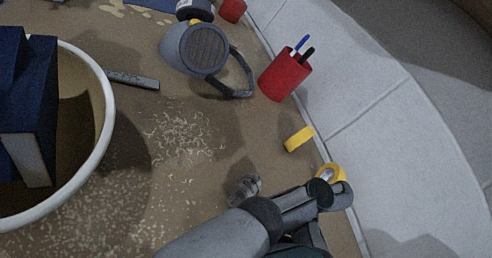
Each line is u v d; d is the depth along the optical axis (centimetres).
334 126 40.0
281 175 30.5
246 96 37.8
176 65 31.1
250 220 6.6
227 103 33.7
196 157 24.0
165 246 5.7
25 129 7.4
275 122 38.6
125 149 19.5
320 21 45.2
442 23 21.7
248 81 42.4
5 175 7.2
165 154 21.9
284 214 7.4
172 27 30.0
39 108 8.5
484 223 13.9
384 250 26.8
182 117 26.5
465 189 18.0
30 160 8.9
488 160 15.4
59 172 14.1
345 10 39.2
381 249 27.3
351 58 37.8
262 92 42.9
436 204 21.5
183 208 19.4
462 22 18.5
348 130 37.2
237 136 30.2
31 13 20.6
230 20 59.2
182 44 25.4
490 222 13.1
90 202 14.8
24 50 9.5
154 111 24.5
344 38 39.4
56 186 12.9
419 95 26.0
